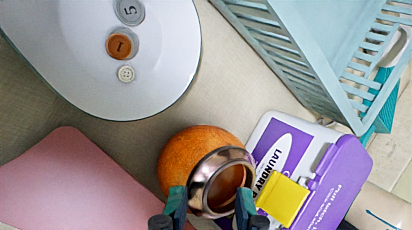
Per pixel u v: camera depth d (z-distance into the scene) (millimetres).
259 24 223
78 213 201
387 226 444
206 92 281
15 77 175
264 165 327
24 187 185
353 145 297
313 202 291
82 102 184
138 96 219
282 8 177
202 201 234
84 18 176
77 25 175
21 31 154
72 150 195
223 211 264
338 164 292
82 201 201
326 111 354
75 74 181
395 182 625
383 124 561
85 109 185
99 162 204
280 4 175
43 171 188
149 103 223
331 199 322
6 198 182
